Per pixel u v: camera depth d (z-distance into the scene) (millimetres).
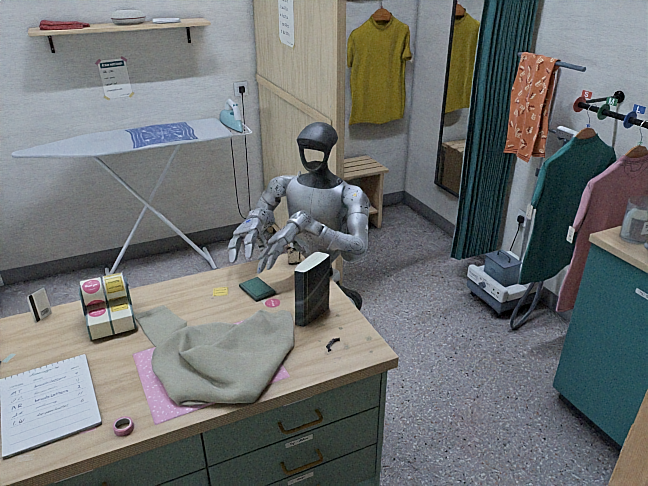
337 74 2351
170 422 1175
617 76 2402
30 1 2727
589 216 2157
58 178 3161
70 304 1557
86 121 3086
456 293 3207
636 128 2371
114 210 3384
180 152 3393
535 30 2764
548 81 2500
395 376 2603
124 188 3348
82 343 1406
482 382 2565
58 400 1221
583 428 2322
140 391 1256
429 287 3264
